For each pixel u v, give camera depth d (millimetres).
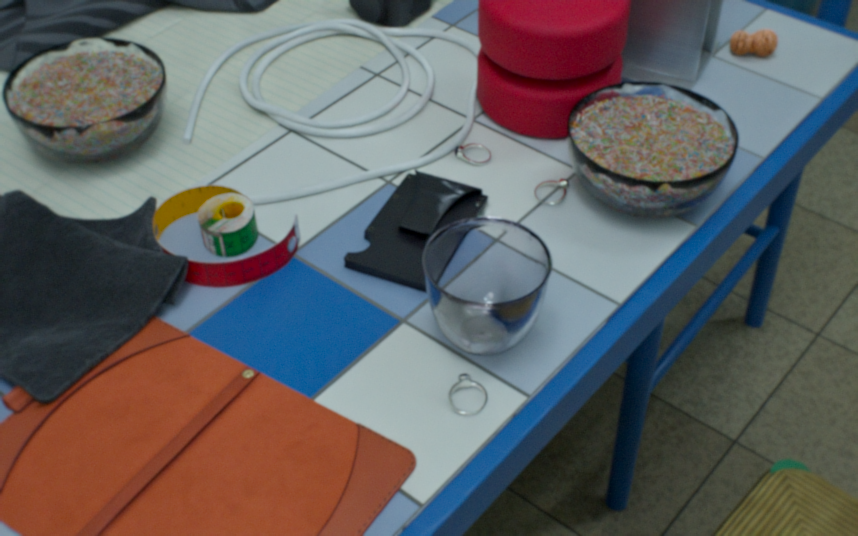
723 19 822
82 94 689
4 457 527
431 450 533
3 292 590
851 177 1863
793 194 1416
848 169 1879
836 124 755
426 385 563
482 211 663
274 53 782
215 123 729
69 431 541
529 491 1403
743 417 1488
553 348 581
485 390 555
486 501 537
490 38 685
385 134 720
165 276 593
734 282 1384
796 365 1556
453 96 751
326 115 736
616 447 1309
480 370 570
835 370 1548
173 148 710
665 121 665
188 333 591
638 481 1413
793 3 2146
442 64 780
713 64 778
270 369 571
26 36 776
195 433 536
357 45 798
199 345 582
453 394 558
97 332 581
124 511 507
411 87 759
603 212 661
